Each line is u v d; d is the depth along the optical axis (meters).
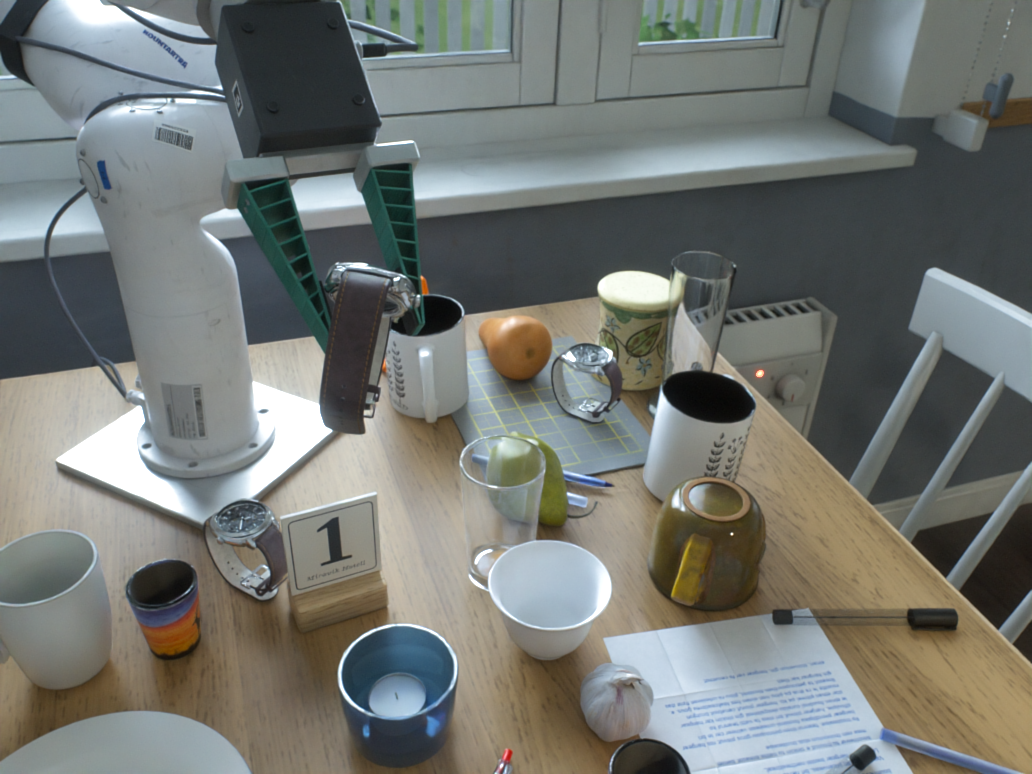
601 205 1.268
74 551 0.640
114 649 0.671
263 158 0.447
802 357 1.407
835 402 1.641
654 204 1.295
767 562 0.768
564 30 1.277
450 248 1.226
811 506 0.829
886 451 1.058
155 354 0.771
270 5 0.466
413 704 0.608
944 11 1.285
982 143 1.435
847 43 1.428
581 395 0.963
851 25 1.413
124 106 0.692
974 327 0.963
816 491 0.847
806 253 1.435
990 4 1.259
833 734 0.629
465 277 1.257
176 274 0.731
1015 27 1.340
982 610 1.737
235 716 0.627
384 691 0.616
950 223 1.503
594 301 1.144
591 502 0.825
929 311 1.005
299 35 0.466
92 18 0.734
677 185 1.255
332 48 0.471
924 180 1.436
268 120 0.445
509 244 1.252
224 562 0.728
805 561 0.770
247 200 0.444
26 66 0.743
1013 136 1.449
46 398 0.933
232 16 0.456
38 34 0.727
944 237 1.515
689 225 1.334
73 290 1.090
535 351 0.952
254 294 1.168
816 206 1.393
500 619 0.706
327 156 0.469
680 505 0.708
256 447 0.845
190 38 0.592
